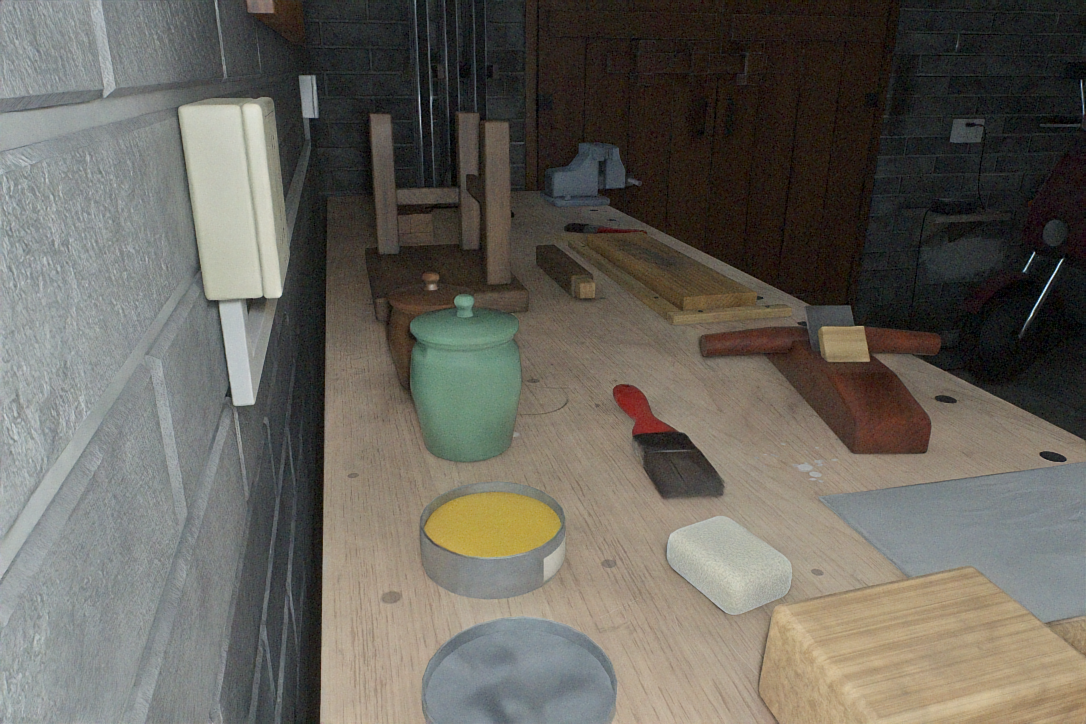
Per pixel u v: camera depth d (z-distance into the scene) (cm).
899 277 328.1
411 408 71.3
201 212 34.9
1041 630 34.8
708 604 45.4
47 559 16.4
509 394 60.1
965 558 49.3
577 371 80.3
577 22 260.0
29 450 15.9
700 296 97.2
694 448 61.0
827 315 74.9
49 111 19.8
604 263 119.9
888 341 76.7
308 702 73.1
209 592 32.0
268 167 35.2
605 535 52.1
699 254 131.6
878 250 321.7
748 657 41.3
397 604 45.2
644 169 285.0
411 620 43.9
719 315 96.0
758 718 37.5
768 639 36.5
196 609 29.4
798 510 55.2
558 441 65.2
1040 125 309.1
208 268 35.7
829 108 294.4
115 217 23.4
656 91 276.4
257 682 43.7
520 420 69.0
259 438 52.1
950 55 299.6
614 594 46.2
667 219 293.7
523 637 42.4
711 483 56.1
